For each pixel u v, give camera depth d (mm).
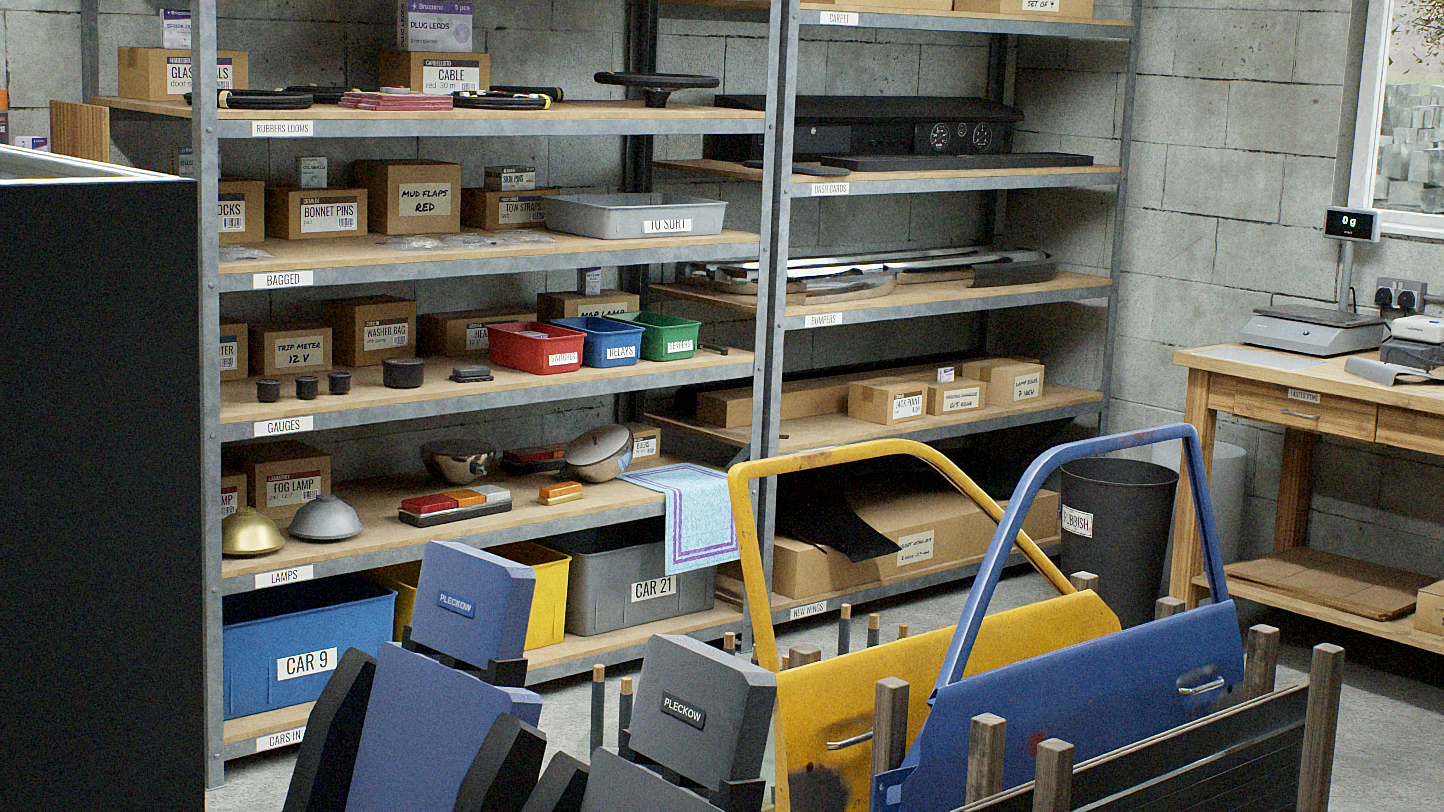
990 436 7083
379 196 4914
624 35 5595
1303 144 5999
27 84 4433
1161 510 5778
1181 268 6381
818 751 3248
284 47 4861
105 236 985
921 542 5986
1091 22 6091
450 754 3234
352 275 4406
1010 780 3269
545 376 4884
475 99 4665
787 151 5275
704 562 5313
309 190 4738
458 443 5182
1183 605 3700
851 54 6246
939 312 5832
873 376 6171
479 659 3218
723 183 5960
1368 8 5898
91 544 1009
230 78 4546
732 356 5297
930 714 3145
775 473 3282
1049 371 6842
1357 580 5594
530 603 3235
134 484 1020
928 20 5574
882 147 6106
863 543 5724
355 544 4573
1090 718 3419
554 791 2930
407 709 3326
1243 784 3495
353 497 5013
